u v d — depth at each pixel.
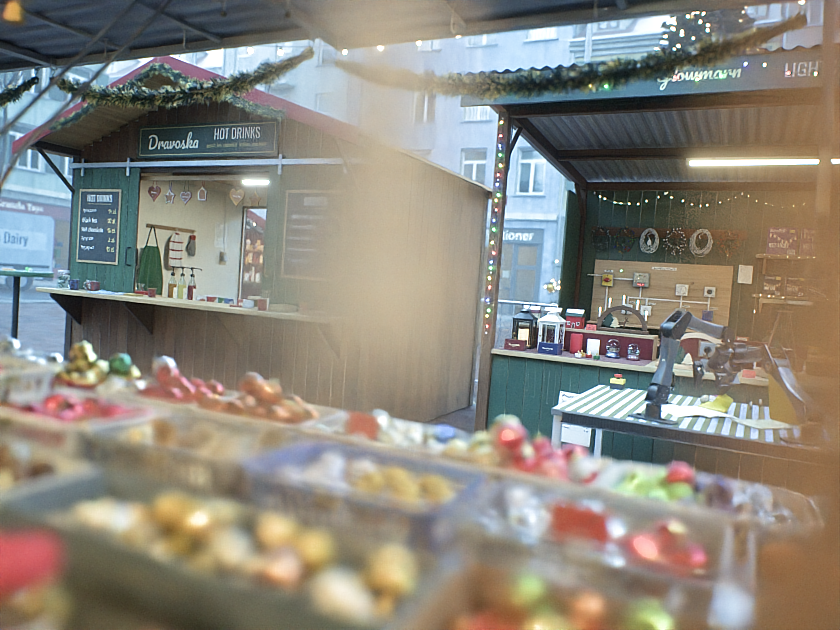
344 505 0.083
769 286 0.061
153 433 0.097
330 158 0.070
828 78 0.056
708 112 4.082
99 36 1.685
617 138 4.826
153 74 5.015
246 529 0.673
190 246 7.426
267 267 0.065
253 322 0.062
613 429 2.733
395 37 0.080
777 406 0.059
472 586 0.567
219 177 5.492
